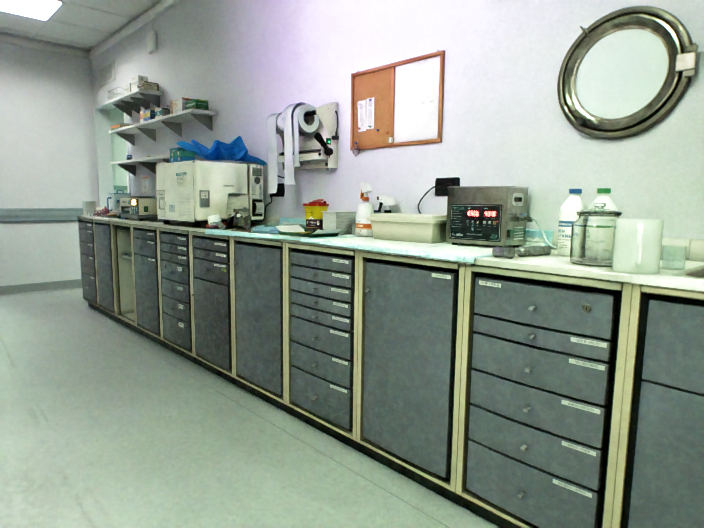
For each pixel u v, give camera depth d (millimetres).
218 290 2836
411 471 1939
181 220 3121
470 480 1670
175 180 3138
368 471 1998
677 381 1206
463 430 1681
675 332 1201
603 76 1741
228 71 3581
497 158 2082
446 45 2220
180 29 4072
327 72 2810
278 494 1834
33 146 5452
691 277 1212
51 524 1650
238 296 2692
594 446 1360
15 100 5298
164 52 4325
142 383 2913
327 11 2770
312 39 2882
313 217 2775
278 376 2471
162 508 1743
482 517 1713
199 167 2920
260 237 2458
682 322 1189
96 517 1689
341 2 2683
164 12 4262
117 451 2130
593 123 1769
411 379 1818
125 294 4223
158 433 2297
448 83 2229
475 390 1627
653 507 1267
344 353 2089
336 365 2129
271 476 1953
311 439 2258
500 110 2055
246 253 2587
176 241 3200
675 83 1575
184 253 3139
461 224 1978
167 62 4297
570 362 1383
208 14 3724
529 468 1499
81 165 5793
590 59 1768
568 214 1646
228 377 2964
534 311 1447
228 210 3089
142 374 3061
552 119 1900
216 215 2900
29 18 4736
